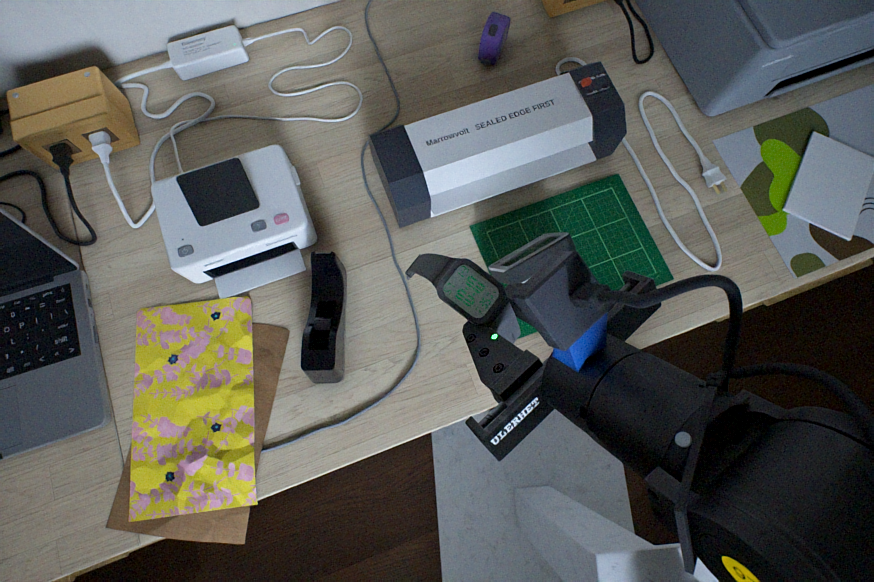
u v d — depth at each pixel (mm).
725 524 164
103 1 630
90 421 573
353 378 602
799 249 653
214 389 594
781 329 1402
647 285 289
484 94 712
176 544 1238
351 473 1287
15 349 595
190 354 605
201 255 577
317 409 592
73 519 557
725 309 631
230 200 577
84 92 619
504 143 603
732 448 215
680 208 668
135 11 657
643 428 212
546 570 1220
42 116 609
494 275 615
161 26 690
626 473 1294
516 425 277
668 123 703
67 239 639
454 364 608
